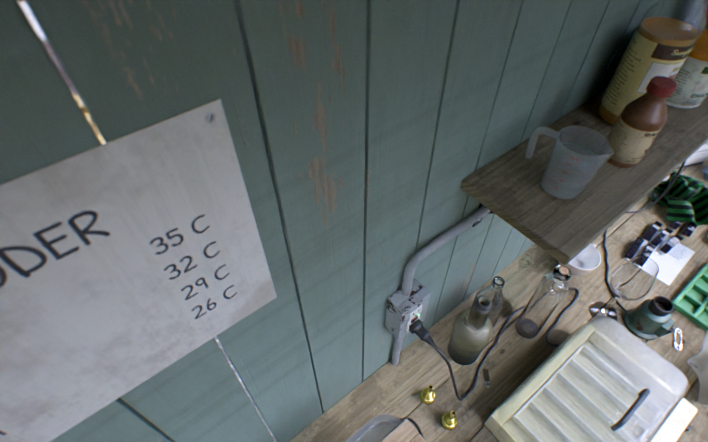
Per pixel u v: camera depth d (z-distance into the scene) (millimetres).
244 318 540
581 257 1254
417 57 447
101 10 247
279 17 321
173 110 312
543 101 716
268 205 440
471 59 511
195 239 402
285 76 357
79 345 390
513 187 684
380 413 989
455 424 950
